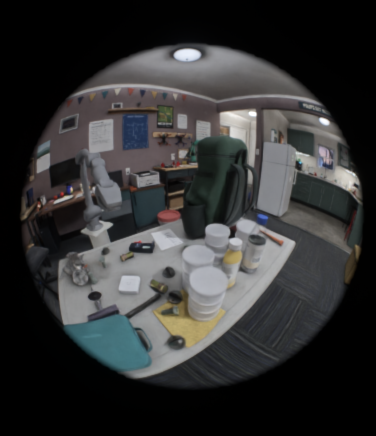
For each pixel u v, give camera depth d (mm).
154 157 2414
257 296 384
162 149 2450
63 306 263
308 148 2866
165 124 2282
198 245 632
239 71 1175
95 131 1596
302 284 1122
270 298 1064
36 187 1168
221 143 509
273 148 2232
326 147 2562
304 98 1204
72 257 381
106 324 223
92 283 391
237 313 334
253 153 4725
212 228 652
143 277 457
